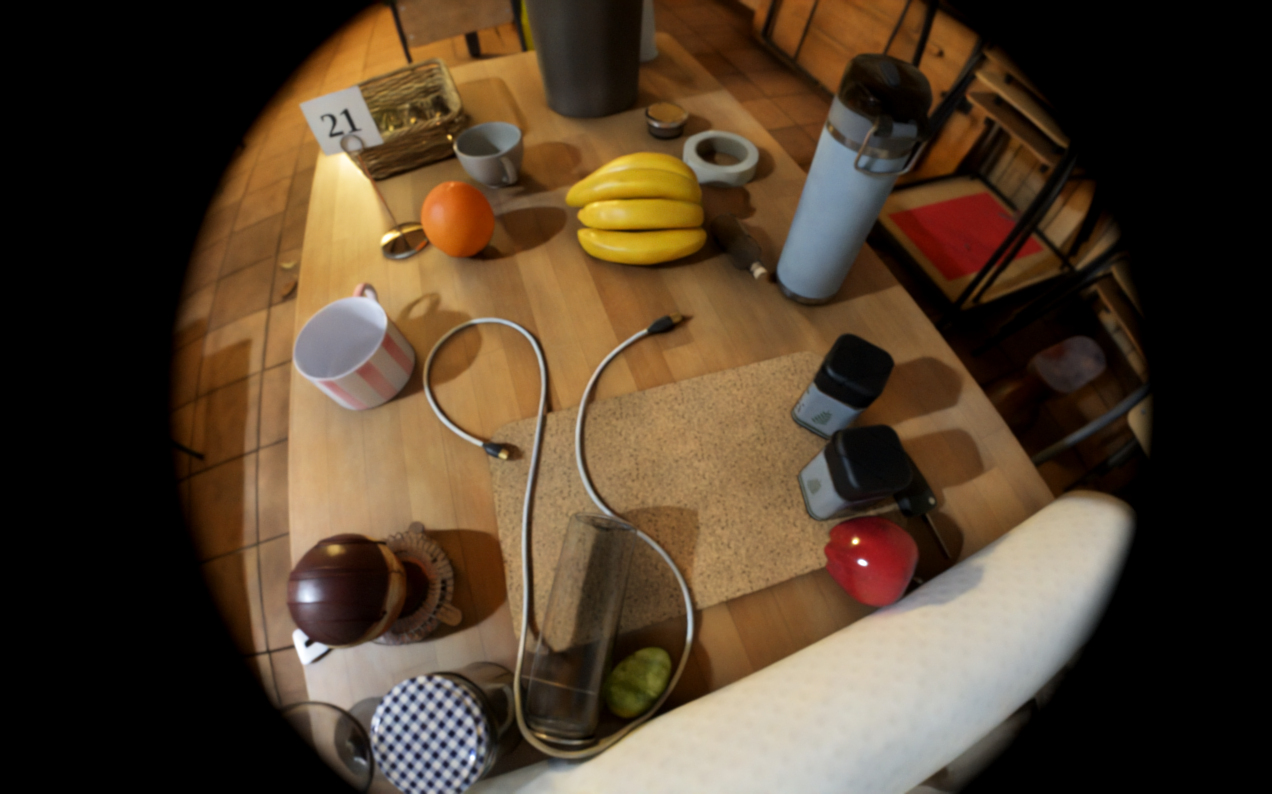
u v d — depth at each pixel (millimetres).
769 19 2311
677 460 415
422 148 601
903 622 297
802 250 449
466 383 453
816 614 357
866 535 326
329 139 409
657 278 529
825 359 364
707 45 2452
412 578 359
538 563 368
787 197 610
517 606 351
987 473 419
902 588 312
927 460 425
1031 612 266
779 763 230
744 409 443
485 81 767
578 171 626
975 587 302
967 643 262
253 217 1678
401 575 325
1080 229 1229
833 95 2034
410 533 359
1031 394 1138
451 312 497
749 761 234
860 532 331
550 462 411
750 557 375
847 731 237
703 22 2648
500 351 473
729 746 245
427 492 398
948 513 399
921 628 285
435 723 221
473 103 726
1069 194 1343
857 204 377
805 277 472
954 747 238
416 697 226
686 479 406
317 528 376
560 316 498
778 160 654
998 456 428
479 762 213
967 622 275
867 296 525
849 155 343
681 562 372
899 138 305
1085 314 1445
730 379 459
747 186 619
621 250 504
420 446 419
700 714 277
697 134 638
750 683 294
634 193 499
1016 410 1201
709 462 415
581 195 517
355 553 298
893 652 274
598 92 653
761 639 347
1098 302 1379
